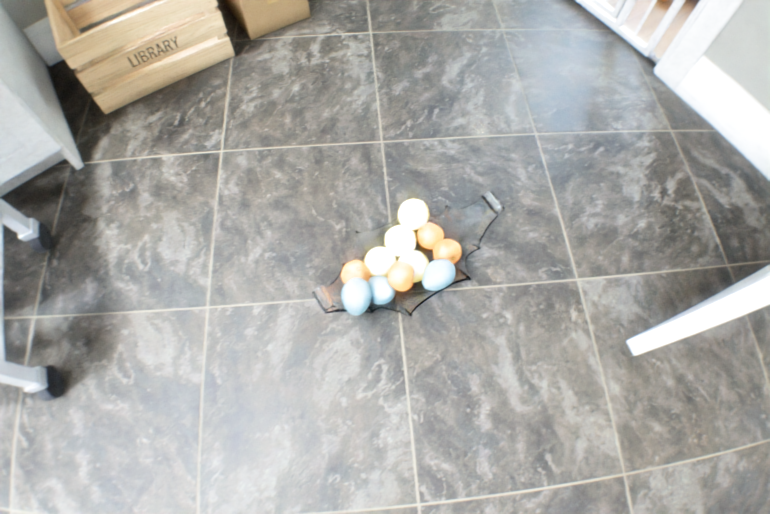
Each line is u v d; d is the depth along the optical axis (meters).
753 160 1.117
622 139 1.136
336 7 1.327
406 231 0.905
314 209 1.022
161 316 0.905
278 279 0.947
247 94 1.167
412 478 0.789
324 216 1.015
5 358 0.851
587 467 0.800
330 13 1.314
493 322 0.919
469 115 1.154
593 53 1.275
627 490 0.782
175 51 1.107
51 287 0.923
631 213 1.040
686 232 1.022
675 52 1.157
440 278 0.856
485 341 0.901
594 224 1.024
